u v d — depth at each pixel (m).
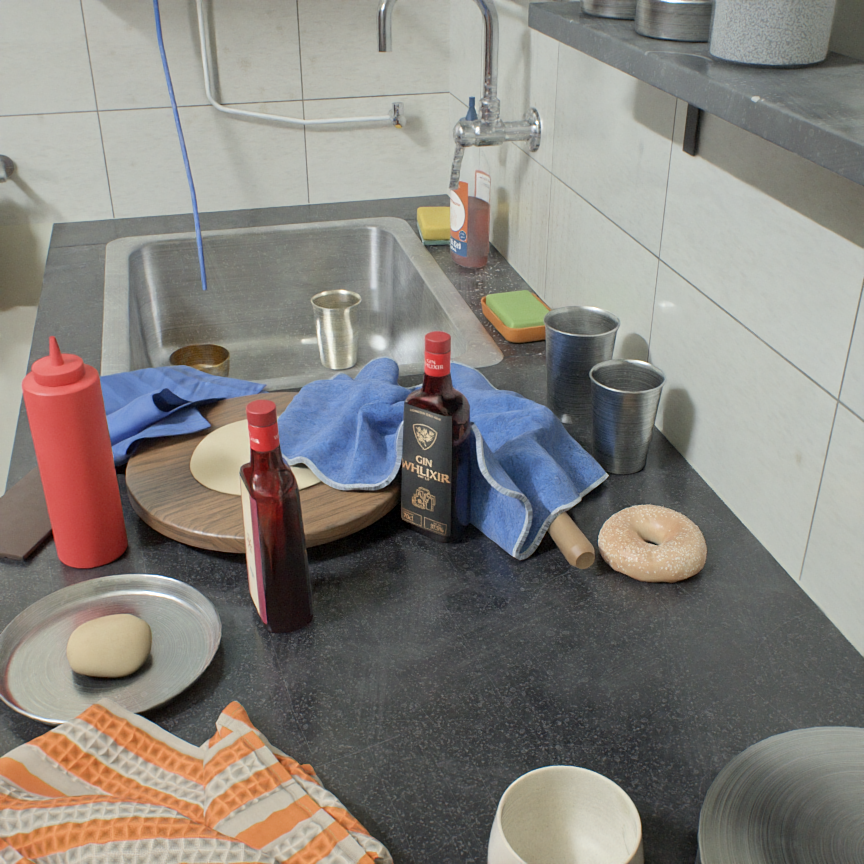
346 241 1.594
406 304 1.520
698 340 0.950
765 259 0.825
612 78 1.060
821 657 0.756
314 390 0.999
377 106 1.638
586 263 1.187
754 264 0.842
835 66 0.661
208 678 0.737
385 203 1.685
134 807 0.589
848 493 0.756
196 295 1.574
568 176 1.208
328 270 1.607
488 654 0.759
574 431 1.042
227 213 1.639
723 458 0.931
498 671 0.743
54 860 0.575
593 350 1.004
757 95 0.587
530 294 1.278
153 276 1.541
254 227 1.576
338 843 0.579
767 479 0.863
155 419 0.954
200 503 0.864
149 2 1.489
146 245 1.519
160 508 0.857
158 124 1.571
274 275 1.590
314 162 1.656
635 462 0.966
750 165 0.830
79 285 1.378
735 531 0.893
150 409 0.943
